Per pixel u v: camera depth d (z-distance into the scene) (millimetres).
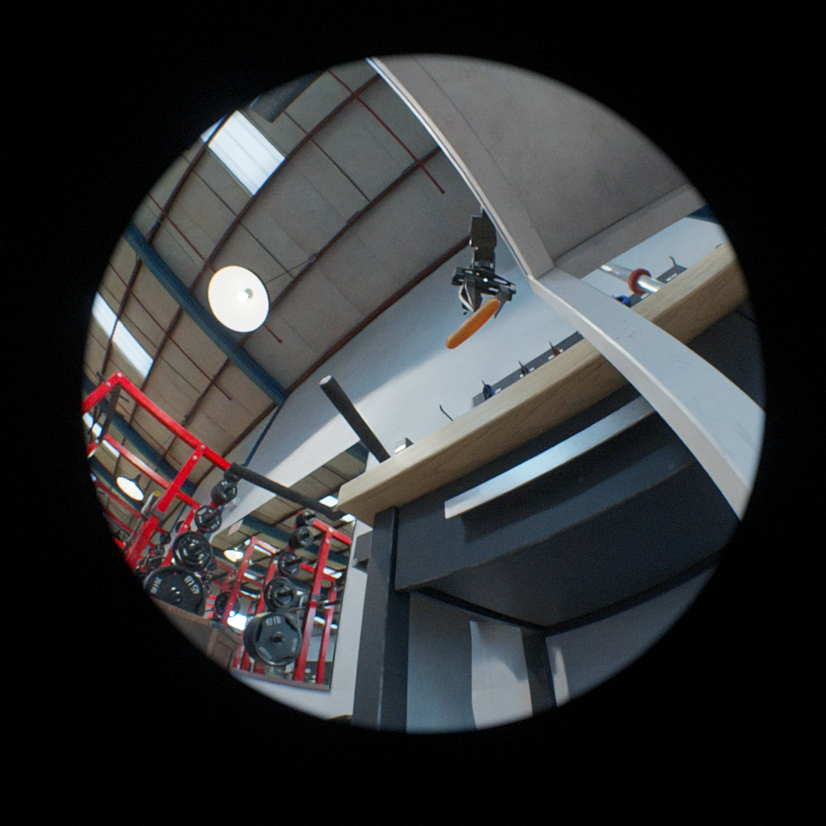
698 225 1161
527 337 1620
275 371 5963
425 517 392
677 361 120
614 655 471
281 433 4165
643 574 401
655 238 1373
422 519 393
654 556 357
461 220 4382
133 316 5397
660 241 1324
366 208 4237
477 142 210
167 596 1347
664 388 117
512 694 537
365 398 2699
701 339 270
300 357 5772
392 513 434
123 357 5982
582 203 256
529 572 343
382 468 442
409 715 311
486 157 218
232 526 2873
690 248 1120
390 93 3382
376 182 4156
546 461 291
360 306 5215
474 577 345
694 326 276
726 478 83
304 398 4689
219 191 4128
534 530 278
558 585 382
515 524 297
